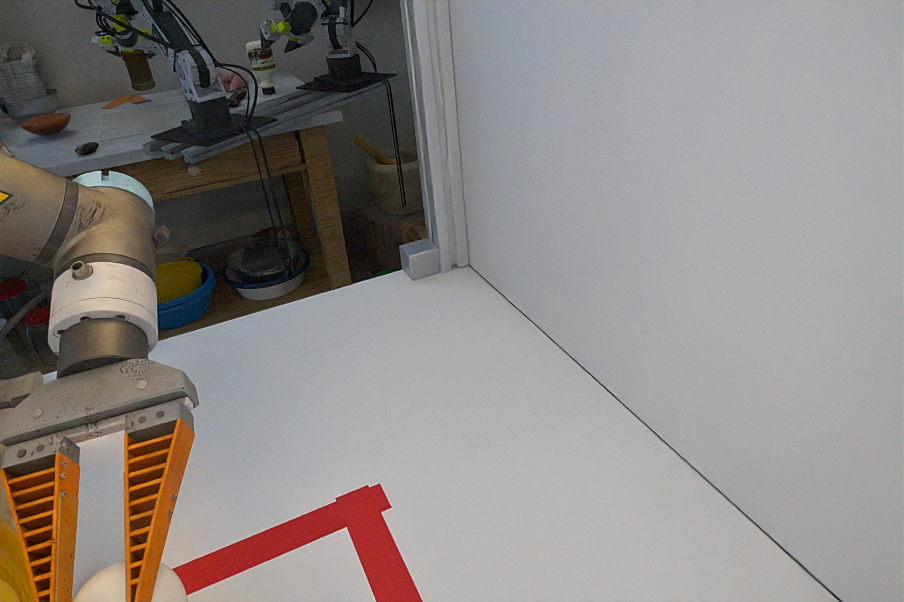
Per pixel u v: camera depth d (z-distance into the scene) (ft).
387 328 2.258
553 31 1.597
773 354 1.237
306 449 1.761
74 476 1.156
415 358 2.088
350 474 1.666
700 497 1.509
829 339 1.108
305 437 1.803
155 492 1.120
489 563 1.402
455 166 2.378
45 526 1.094
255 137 5.222
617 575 1.351
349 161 8.765
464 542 1.455
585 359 1.943
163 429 1.174
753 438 1.359
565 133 1.683
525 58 1.756
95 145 5.297
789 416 1.246
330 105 5.877
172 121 5.981
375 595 1.356
